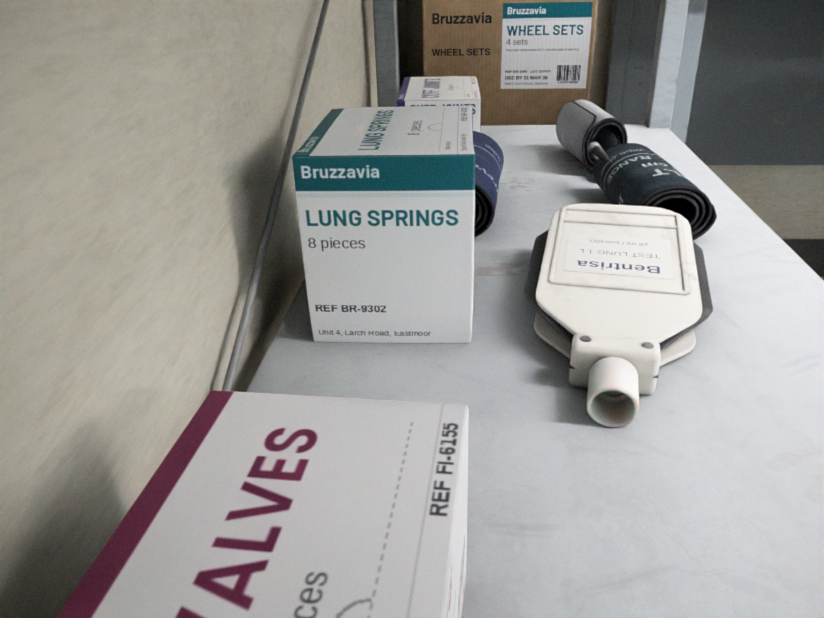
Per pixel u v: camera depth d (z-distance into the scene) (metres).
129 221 0.315
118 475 0.308
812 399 0.402
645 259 0.492
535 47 1.121
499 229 0.653
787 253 0.585
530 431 0.383
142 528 0.205
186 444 0.238
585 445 0.371
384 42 0.955
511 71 1.143
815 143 1.520
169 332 0.358
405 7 1.508
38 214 0.249
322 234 0.437
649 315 0.435
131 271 0.317
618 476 0.349
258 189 0.502
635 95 1.505
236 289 0.458
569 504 0.333
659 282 0.467
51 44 0.255
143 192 0.328
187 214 0.378
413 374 0.437
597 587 0.290
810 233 1.677
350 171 0.416
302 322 0.502
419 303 0.455
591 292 0.461
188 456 0.233
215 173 0.418
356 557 0.193
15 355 0.237
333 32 0.755
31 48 0.243
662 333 0.419
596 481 0.346
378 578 0.186
